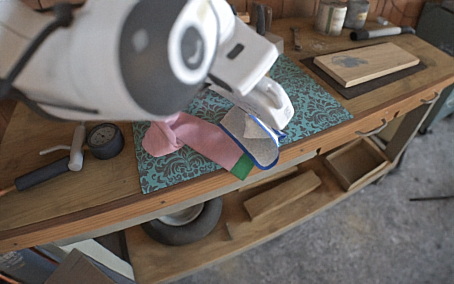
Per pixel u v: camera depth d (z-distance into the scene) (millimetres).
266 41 241
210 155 412
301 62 699
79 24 122
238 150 426
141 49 119
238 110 491
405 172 1484
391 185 1401
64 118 171
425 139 1745
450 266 974
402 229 1166
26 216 270
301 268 1007
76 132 389
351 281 957
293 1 967
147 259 780
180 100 152
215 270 971
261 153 424
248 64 231
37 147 375
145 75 124
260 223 955
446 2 1325
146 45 120
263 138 455
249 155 418
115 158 387
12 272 515
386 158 1276
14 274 527
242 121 485
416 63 765
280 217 983
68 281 305
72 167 342
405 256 1043
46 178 317
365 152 1299
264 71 240
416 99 654
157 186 355
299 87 597
